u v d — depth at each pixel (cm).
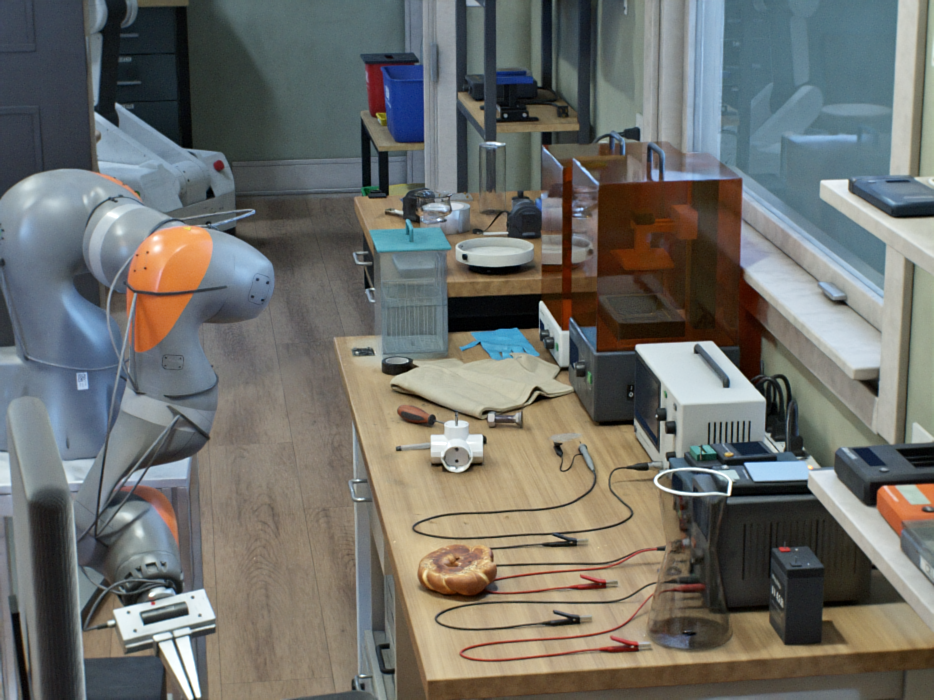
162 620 291.0
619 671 247.5
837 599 263.9
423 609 264.2
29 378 332.4
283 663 426.5
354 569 475.1
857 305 304.4
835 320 301.8
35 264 324.3
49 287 326.1
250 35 858.0
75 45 536.7
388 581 349.9
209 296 295.5
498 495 304.4
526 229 422.6
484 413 340.0
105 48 745.3
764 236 353.8
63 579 244.4
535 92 504.4
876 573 274.7
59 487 242.9
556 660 249.2
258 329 672.5
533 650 252.0
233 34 856.9
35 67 536.3
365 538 392.7
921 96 261.5
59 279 326.8
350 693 302.8
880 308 294.2
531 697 250.0
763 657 249.7
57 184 326.1
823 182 228.9
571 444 326.5
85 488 298.8
